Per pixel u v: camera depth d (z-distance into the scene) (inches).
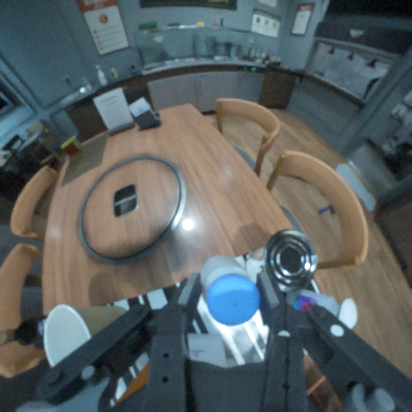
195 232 12.95
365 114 39.31
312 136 72.53
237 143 63.69
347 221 14.05
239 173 16.26
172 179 15.97
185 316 2.58
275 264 7.23
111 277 10.73
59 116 47.86
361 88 81.03
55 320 4.33
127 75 43.53
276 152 61.33
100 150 19.97
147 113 19.00
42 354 6.31
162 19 32.40
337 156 64.37
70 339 4.65
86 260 11.29
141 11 26.24
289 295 9.61
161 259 11.76
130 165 17.46
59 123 50.97
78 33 22.76
